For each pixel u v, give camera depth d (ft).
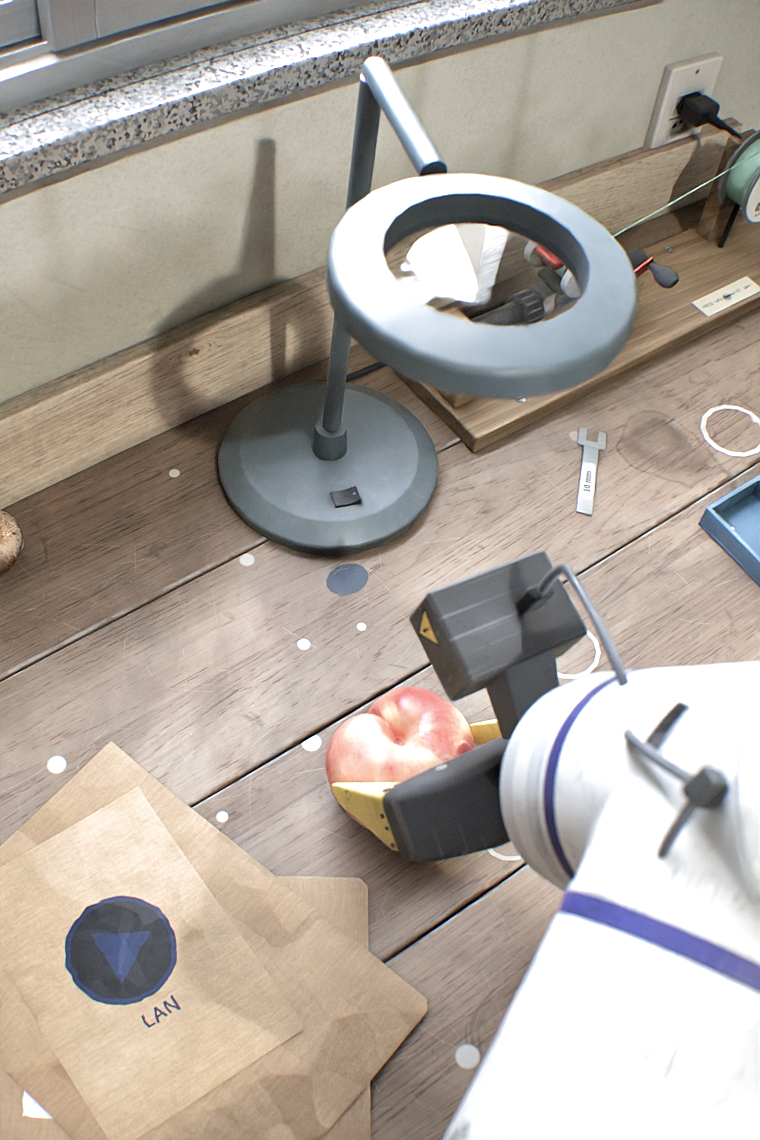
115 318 2.555
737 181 3.070
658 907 1.049
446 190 1.547
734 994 0.993
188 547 2.667
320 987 2.076
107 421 2.706
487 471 2.843
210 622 2.551
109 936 2.111
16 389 2.532
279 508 2.653
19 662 2.469
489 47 2.575
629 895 1.077
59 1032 1.999
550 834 1.355
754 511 2.792
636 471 2.868
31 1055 1.975
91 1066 1.966
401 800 1.656
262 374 2.934
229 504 2.746
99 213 2.290
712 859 1.042
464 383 1.377
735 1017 0.987
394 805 1.671
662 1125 0.960
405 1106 1.964
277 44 2.188
